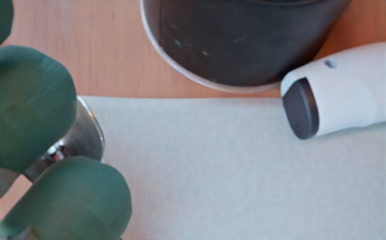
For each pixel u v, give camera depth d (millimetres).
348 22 279
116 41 262
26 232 81
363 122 241
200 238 234
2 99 80
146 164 242
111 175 90
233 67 235
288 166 249
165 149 245
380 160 255
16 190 233
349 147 255
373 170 253
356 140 257
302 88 229
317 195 246
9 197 232
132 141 245
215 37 217
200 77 253
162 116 251
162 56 260
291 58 234
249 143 251
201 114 253
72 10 265
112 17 266
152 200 237
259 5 190
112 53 259
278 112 257
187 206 238
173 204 237
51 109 84
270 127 254
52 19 262
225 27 208
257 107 257
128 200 91
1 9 72
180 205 238
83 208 85
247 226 238
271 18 197
